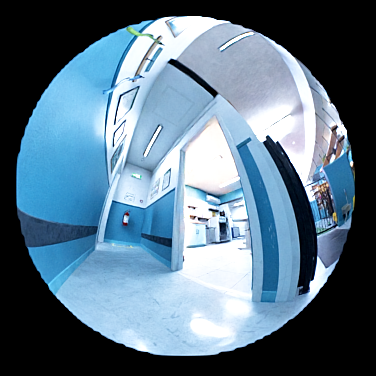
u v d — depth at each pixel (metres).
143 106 1.550
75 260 0.401
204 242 3.254
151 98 1.444
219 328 0.143
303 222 0.314
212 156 2.912
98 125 0.463
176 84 1.232
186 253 2.004
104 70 0.176
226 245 3.104
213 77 1.410
